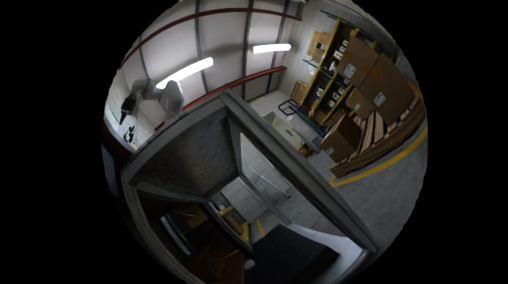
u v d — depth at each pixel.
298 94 3.466
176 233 0.627
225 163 0.583
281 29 2.115
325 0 0.681
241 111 0.233
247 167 2.952
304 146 4.883
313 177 0.189
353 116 2.515
